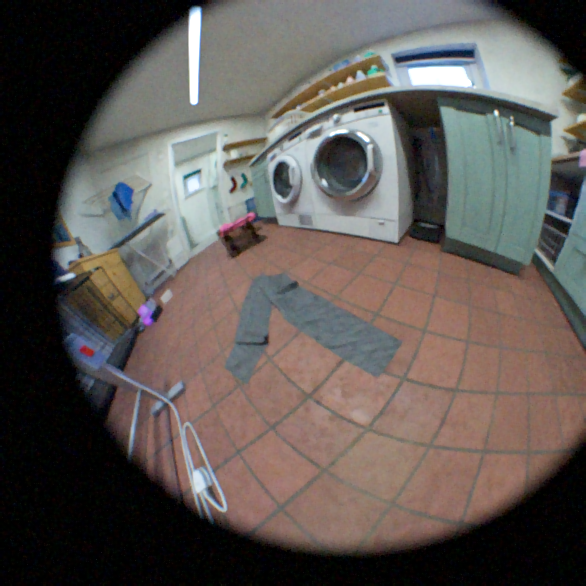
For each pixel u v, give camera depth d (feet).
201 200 5.703
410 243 2.521
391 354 0.934
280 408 0.499
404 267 1.921
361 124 1.563
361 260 2.172
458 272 1.660
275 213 4.307
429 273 1.744
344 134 1.699
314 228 3.509
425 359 0.826
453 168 1.278
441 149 2.231
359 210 2.555
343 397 0.653
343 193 2.394
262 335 1.087
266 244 3.189
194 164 3.579
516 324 0.612
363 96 1.055
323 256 2.378
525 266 1.281
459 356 0.728
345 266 2.075
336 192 2.466
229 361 0.745
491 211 1.189
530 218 0.650
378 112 1.273
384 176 1.961
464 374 0.560
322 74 1.566
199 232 6.382
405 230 2.826
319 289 1.703
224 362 0.714
